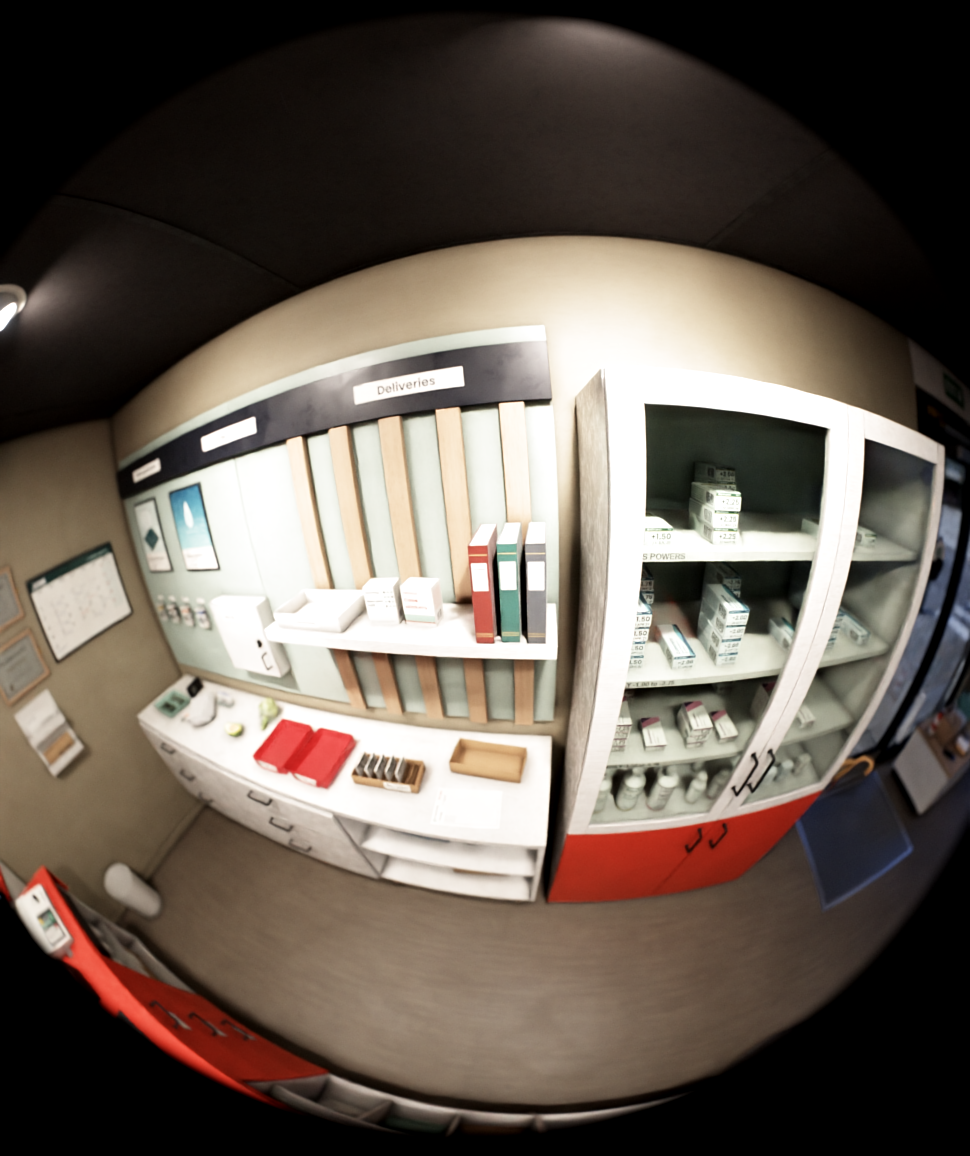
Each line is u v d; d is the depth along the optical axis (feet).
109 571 3.995
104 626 3.829
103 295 1.033
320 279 2.418
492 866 3.122
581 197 1.411
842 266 0.850
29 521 2.306
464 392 2.593
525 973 2.597
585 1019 1.633
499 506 2.982
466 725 4.114
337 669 4.117
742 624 1.852
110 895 1.754
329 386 2.765
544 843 2.572
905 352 1.066
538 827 2.753
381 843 3.475
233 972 1.950
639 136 0.641
